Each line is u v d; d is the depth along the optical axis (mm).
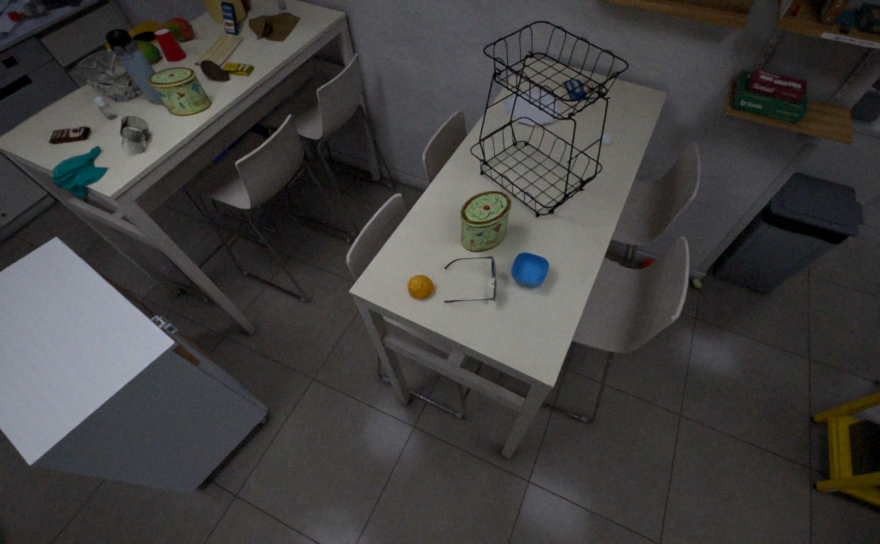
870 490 1772
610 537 1801
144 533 1800
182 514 1840
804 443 2016
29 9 2443
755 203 1974
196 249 2634
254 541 1786
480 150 1509
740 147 1802
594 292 1655
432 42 2019
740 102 1476
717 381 2183
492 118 1610
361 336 2313
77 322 1370
